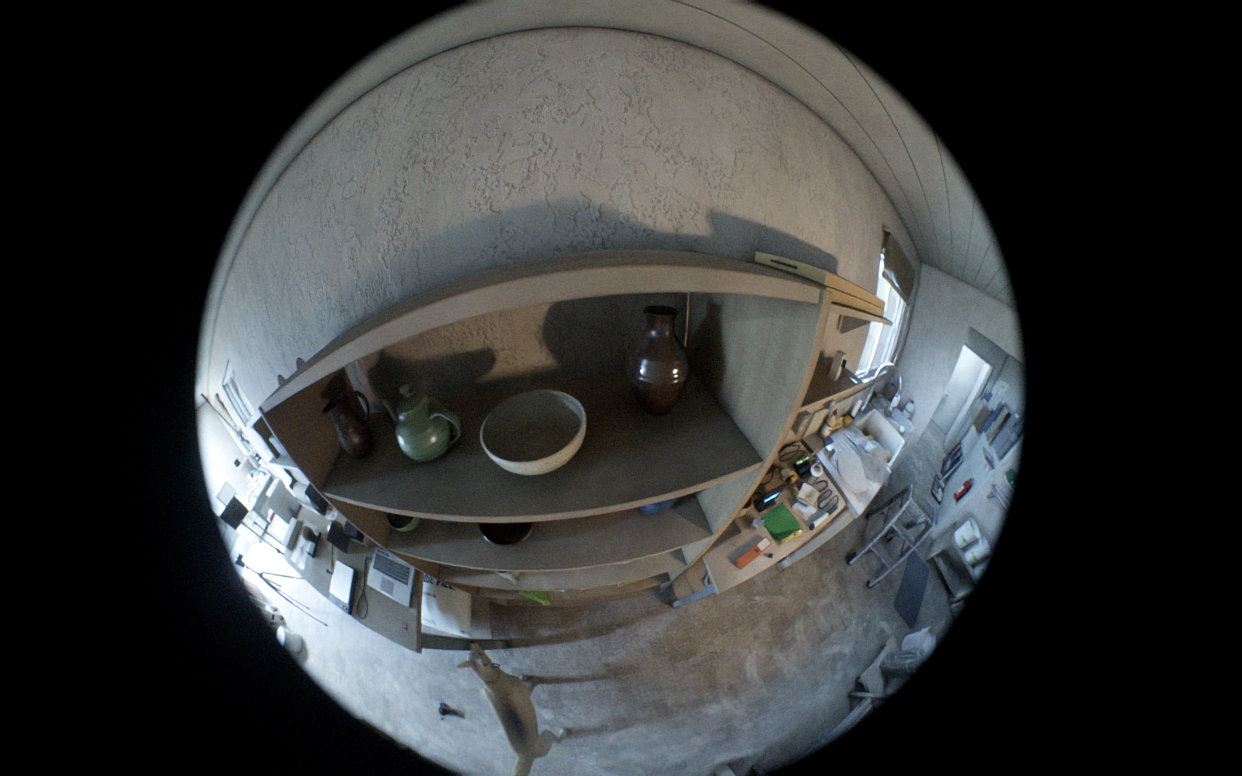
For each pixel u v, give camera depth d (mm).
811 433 1049
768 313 270
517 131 230
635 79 161
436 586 748
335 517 516
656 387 368
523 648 752
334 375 320
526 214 359
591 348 553
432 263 357
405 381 483
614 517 565
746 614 857
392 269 323
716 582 560
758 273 155
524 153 271
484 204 321
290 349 228
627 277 144
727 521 439
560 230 394
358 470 287
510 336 498
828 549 1010
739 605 937
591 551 485
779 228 429
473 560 429
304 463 163
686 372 371
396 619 276
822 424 1042
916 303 706
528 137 247
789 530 639
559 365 561
